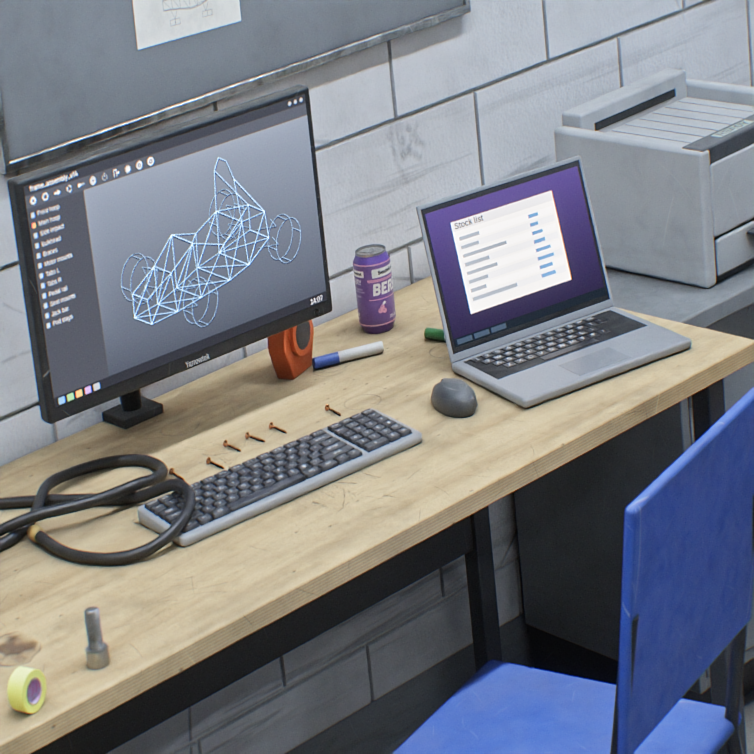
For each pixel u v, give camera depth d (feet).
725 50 14.930
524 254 12.020
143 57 11.724
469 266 11.868
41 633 9.623
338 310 12.923
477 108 13.467
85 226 10.730
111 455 11.409
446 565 13.784
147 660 9.250
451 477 10.545
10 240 11.375
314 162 11.515
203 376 12.321
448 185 13.382
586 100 14.090
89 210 10.730
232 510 10.402
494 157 13.610
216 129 11.111
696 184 12.734
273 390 11.942
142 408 11.823
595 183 13.338
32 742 8.868
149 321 11.032
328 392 11.800
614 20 14.169
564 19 13.865
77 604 9.839
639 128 13.584
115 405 11.947
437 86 13.219
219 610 9.586
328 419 11.446
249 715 12.863
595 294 12.191
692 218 12.820
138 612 9.679
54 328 10.706
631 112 13.739
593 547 13.537
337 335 12.604
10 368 11.473
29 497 10.908
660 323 12.055
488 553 13.595
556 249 12.108
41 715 8.938
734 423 9.398
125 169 10.821
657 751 10.000
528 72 13.719
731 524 9.573
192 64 11.943
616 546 13.371
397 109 13.030
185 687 12.181
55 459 11.466
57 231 10.639
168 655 9.275
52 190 10.590
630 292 13.019
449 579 13.817
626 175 13.130
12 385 11.494
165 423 11.717
